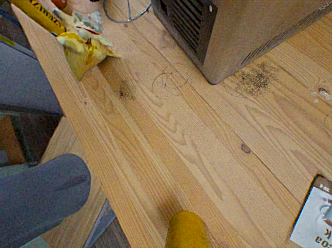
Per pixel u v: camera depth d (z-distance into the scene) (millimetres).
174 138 242
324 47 212
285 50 225
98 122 287
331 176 182
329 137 190
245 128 218
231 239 196
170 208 223
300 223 179
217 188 212
